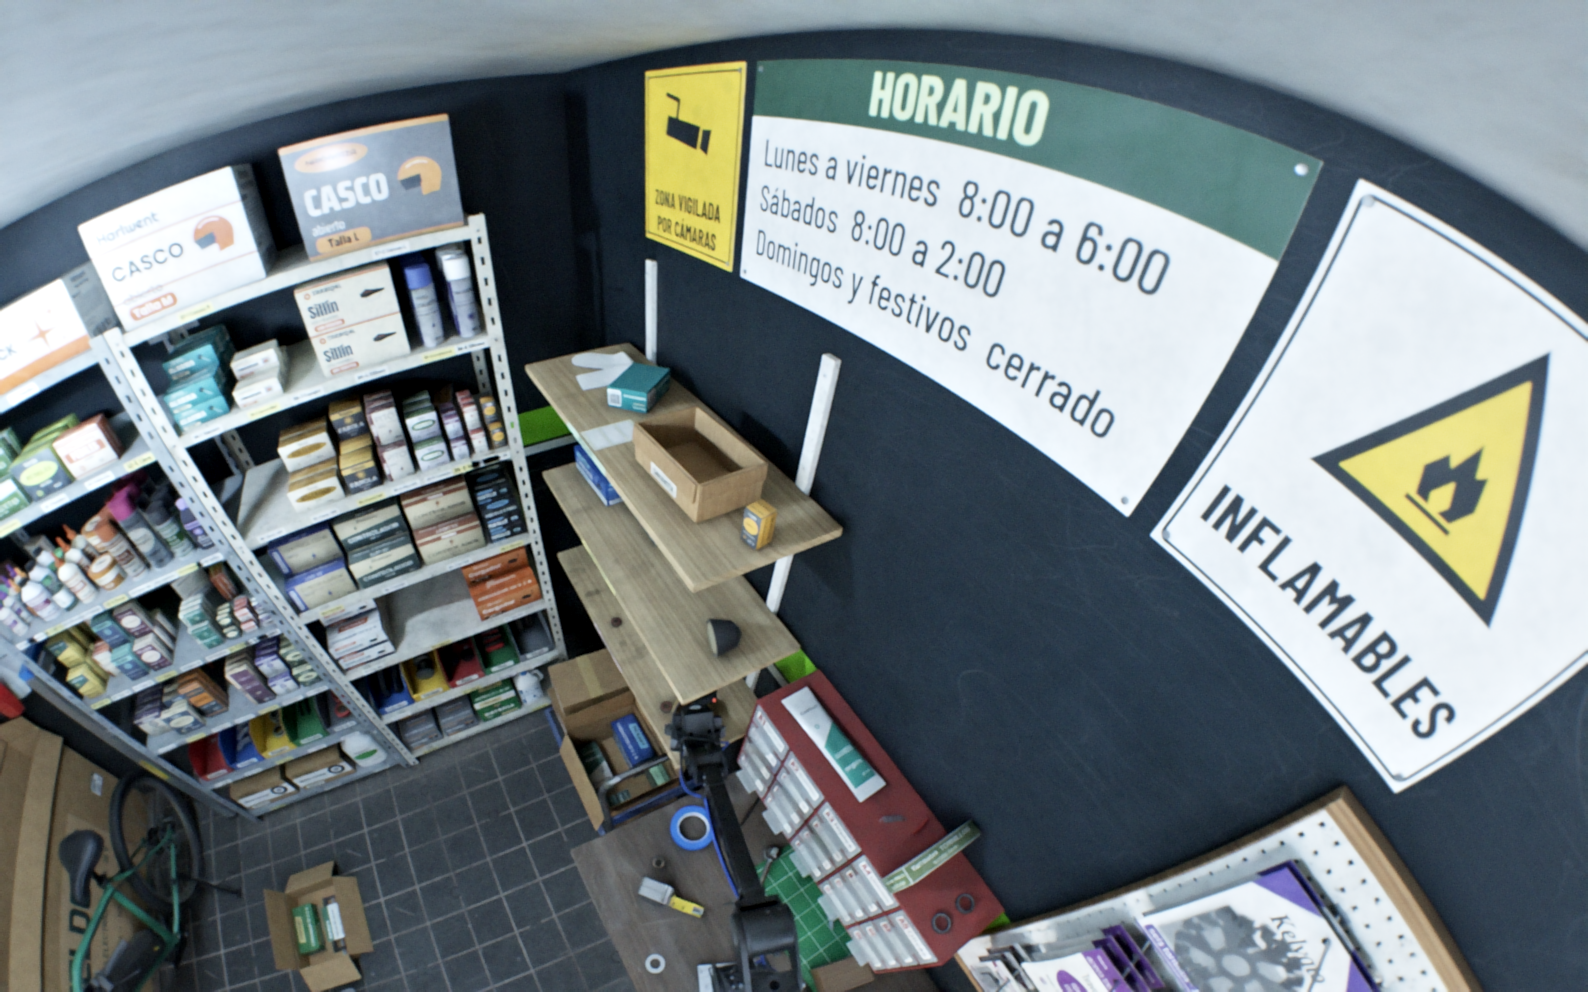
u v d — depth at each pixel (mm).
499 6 352
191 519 1101
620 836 1290
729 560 792
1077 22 209
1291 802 304
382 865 1976
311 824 2066
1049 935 629
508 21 422
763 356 882
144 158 701
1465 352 111
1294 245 197
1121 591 454
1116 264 336
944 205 462
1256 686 332
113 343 730
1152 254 303
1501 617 121
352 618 1708
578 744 2158
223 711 1588
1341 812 244
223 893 1802
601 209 1192
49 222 674
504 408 1328
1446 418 138
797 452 904
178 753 2016
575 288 1549
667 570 1245
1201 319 290
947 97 386
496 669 2126
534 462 1965
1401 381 162
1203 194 240
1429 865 168
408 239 925
